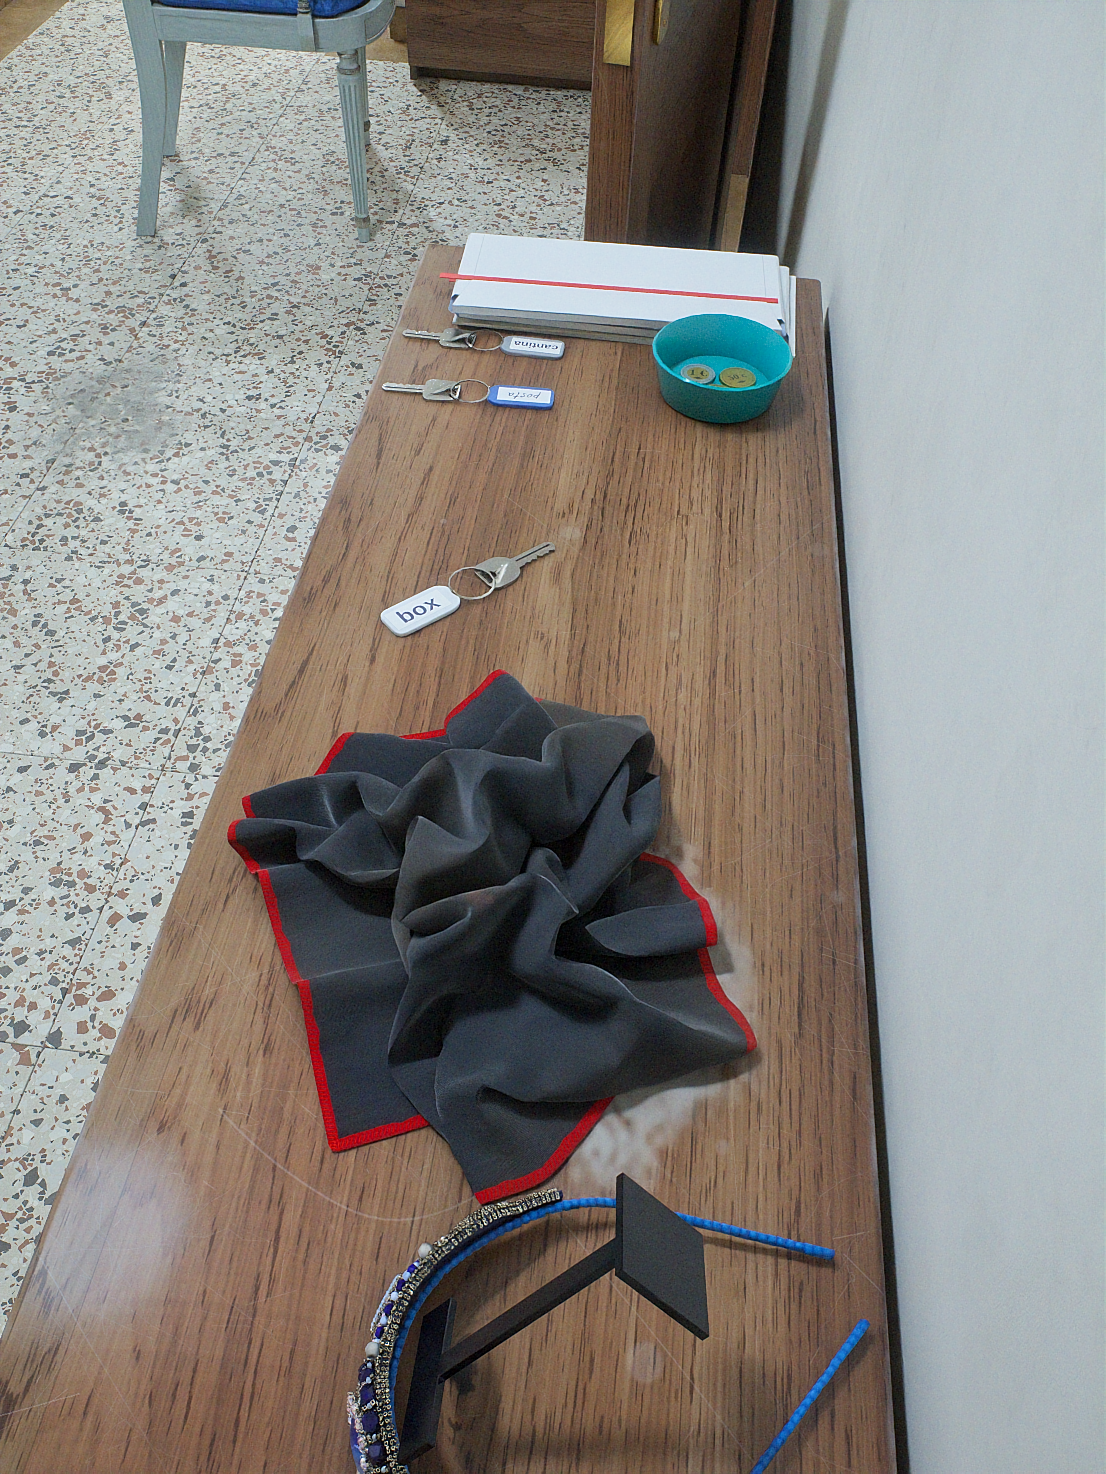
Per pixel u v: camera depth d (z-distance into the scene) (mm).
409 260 2464
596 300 802
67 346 2206
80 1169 426
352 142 2338
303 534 1879
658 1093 453
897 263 639
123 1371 384
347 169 2728
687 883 514
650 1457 374
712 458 720
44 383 2125
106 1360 386
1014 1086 337
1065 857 319
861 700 607
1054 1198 301
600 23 925
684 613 629
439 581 638
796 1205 427
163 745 1586
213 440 2032
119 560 1823
